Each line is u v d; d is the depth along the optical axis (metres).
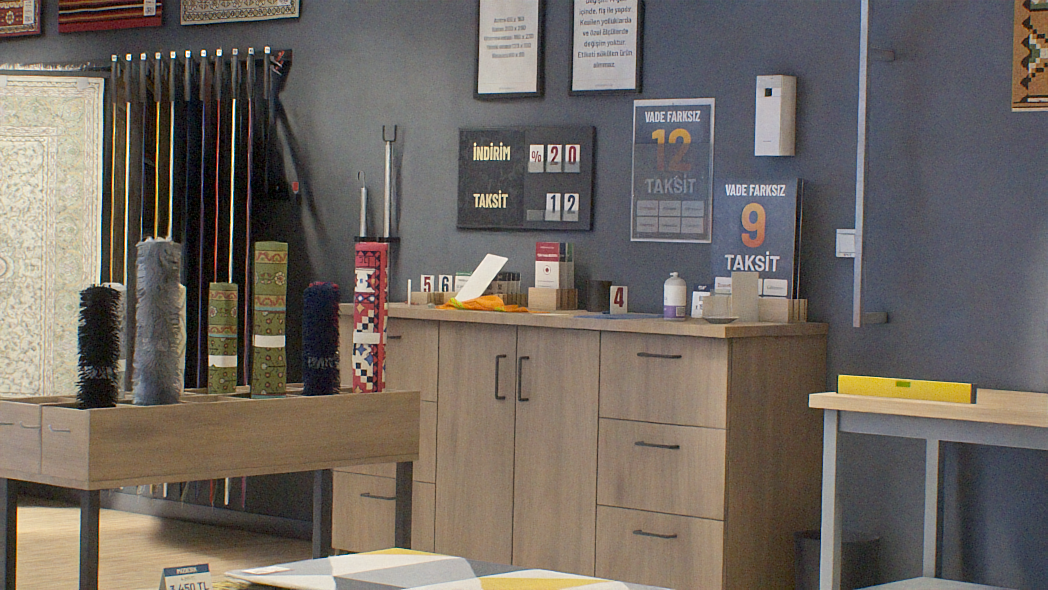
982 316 6.358
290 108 8.268
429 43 7.794
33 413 4.776
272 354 5.095
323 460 5.150
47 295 8.858
